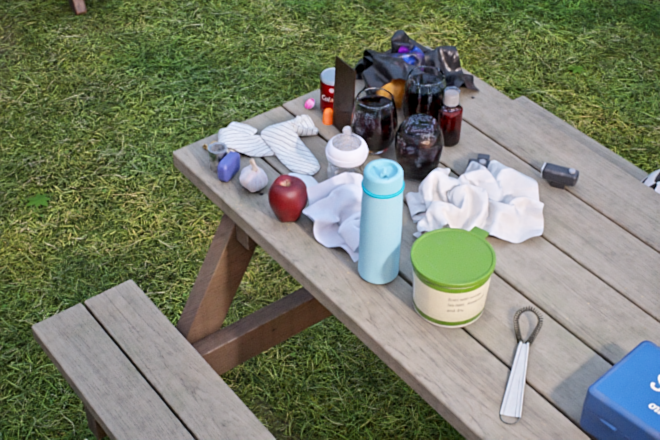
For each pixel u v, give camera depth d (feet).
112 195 11.077
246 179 7.206
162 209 10.941
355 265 6.742
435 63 8.249
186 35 13.511
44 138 11.812
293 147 7.593
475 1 14.111
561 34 13.568
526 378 6.049
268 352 9.469
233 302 9.934
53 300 9.914
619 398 5.541
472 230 6.427
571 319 6.392
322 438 8.759
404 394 9.093
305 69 12.819
